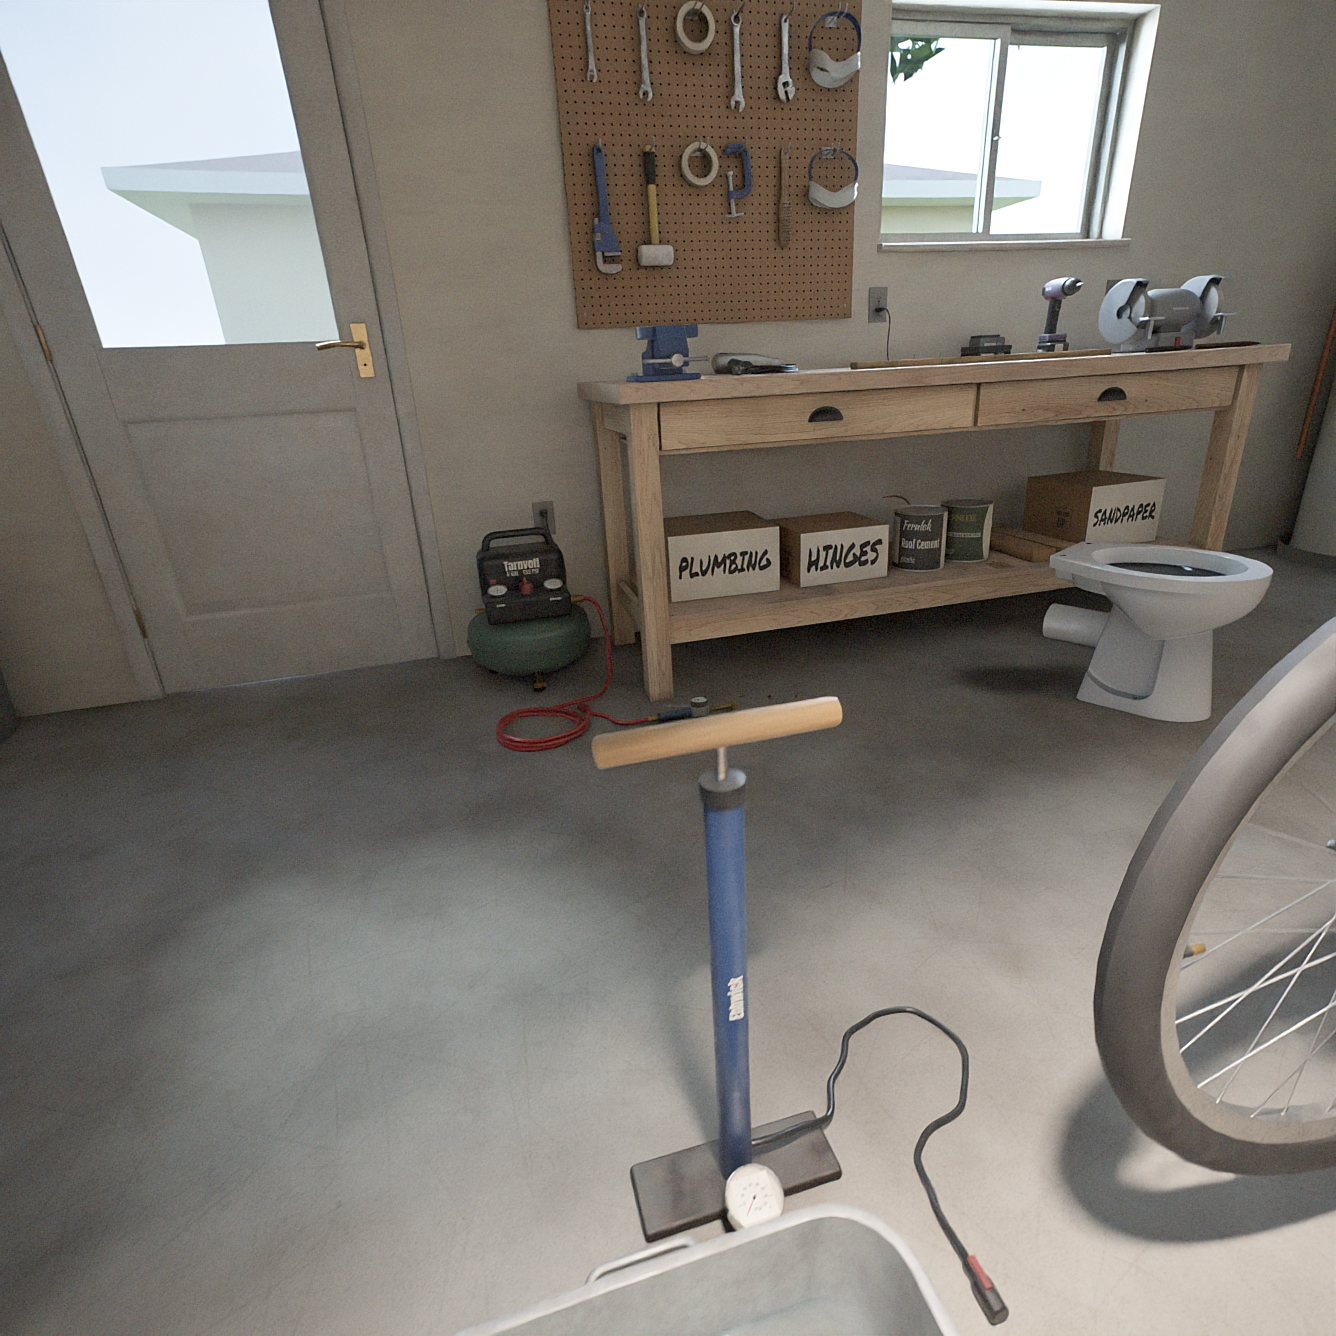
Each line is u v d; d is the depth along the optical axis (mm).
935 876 1405
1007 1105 973
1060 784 1679
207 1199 916
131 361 2108
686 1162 907
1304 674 535
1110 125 2750
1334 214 3002
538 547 2327
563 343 2393
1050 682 2192
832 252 2502
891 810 1617
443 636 2591
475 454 2433
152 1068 1095
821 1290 655
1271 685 546
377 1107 1014
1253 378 2397
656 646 2148
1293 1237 828
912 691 2181
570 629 2285
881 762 1810
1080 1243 825
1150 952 577
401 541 2463
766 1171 849
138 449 2191
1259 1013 1091
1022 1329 758
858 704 2118
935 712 2046
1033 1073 1014
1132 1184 879
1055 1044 1055
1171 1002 625
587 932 1311
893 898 1354
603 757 646
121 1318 812
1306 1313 768
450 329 2292
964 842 1498
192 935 1354
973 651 2448
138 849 1619
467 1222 872
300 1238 868
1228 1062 1020
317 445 2305
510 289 2300
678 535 2215
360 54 2019
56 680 2324
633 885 1425
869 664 2388
